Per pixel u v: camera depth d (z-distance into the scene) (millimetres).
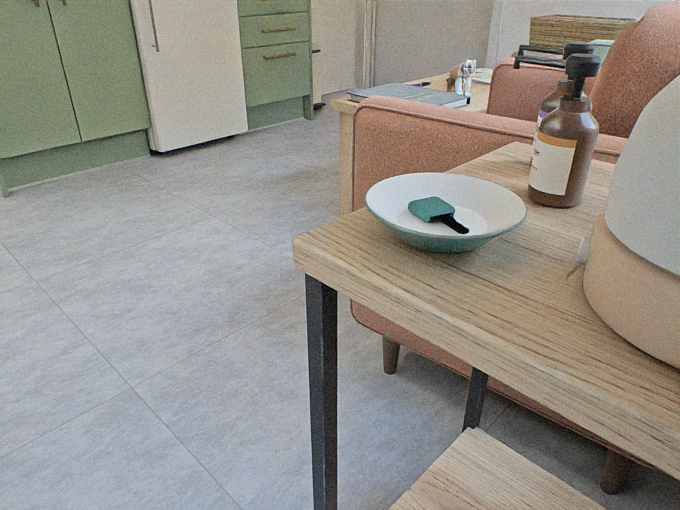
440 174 393
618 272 246
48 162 2099
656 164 224
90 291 1409
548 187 391
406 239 327
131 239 1677
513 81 1200
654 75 633
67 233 1713
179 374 1123
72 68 1985
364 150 864
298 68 2778
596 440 795
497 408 1040
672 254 221
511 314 275
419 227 349
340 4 3430
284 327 1271
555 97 434
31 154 2044
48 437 972
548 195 394
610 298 255
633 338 246
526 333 261
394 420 1011
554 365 240
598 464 923
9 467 914
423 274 311
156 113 2249
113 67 2092
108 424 1000
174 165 2301
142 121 2257
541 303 284
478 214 367
